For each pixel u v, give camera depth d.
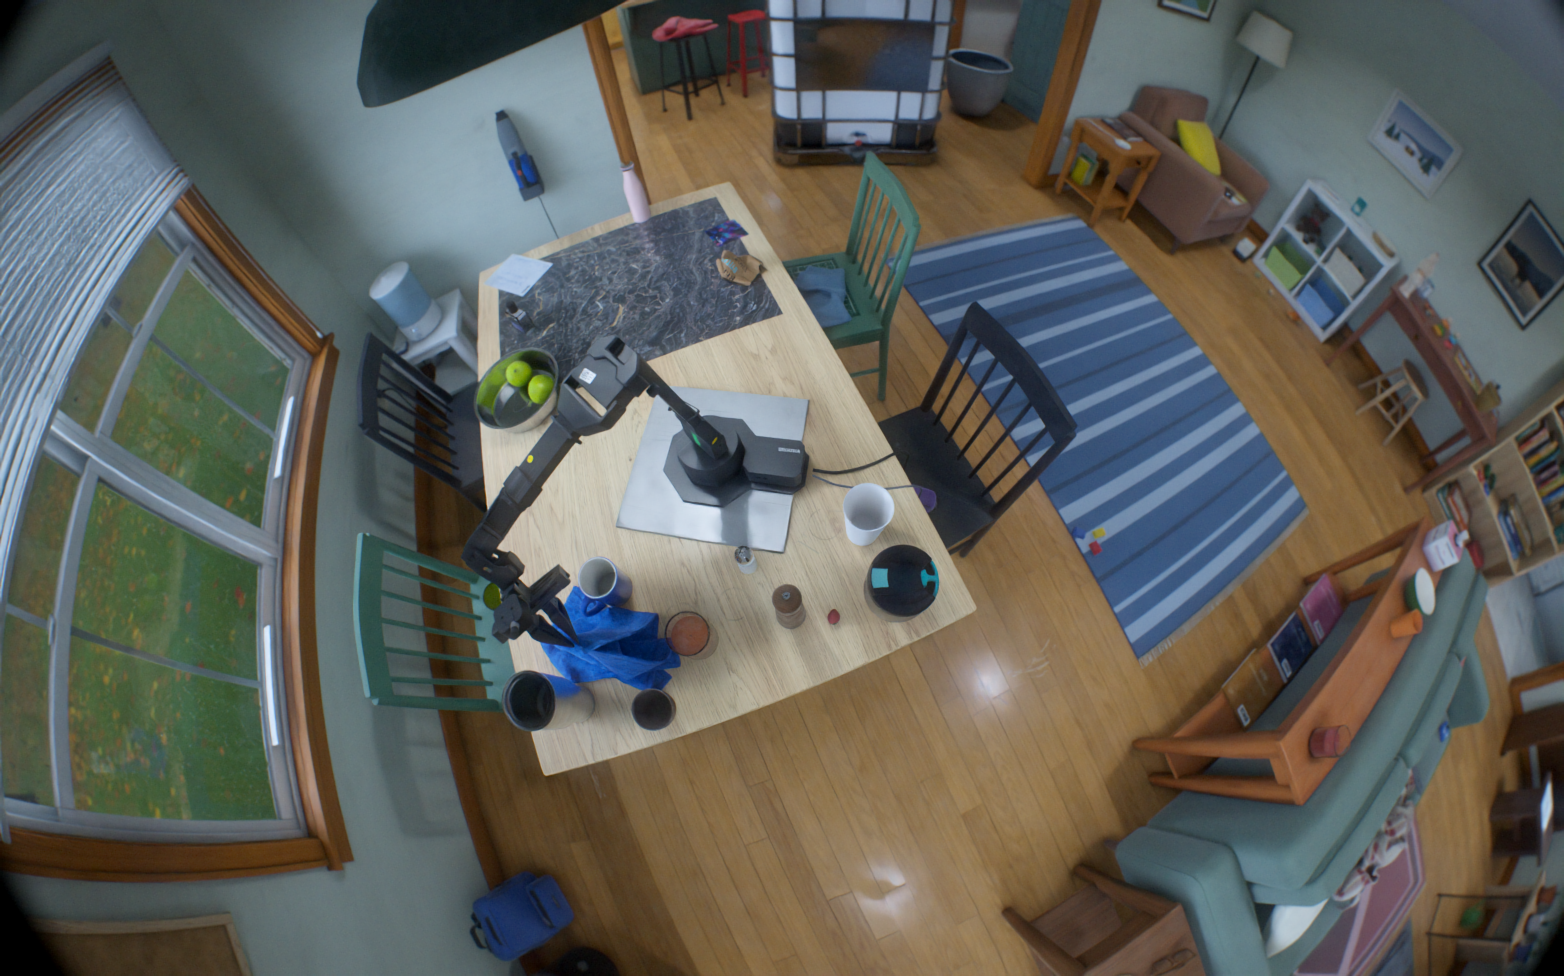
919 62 2.168
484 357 1.243
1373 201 1.596
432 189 1.456
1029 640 1.565
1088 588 1.631
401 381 1.912
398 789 1.013
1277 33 1.467
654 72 3.390
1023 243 2.453
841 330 1.602
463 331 2.070
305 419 1.195
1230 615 1.524
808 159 2.861
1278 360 2.100
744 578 0.955
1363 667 0.752
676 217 1.466
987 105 2.994
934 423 1.425
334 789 0.775
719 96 3.404
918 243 2.453
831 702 1.511
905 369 2.082
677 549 0.985
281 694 0.789
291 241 1.194
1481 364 1.158
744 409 1.117
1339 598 1.319
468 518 1.833
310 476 1.148
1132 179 2.442
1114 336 2.150
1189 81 2.154
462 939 0.857
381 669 0.788
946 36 2.078
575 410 0.640
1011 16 3.475
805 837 1.311
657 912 1.186
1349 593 1.296
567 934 1.124
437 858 0.993
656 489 1.036
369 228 1.424
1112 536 1.707
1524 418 0.842
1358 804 0.549
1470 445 1.150
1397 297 1.433
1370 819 0.494
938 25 1.969
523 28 0.337
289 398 1.177
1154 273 2.381
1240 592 1.560
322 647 0.985
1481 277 1.003
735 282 1.303
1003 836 1.269
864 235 2.487
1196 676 1.437
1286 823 0.640
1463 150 0.793
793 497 1.028
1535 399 0.780
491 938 0.858
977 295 2.267
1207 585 1.585
